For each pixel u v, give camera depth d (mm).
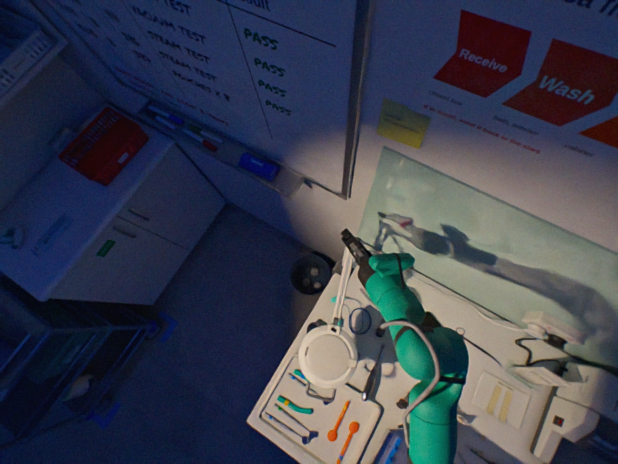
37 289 1122
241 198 1677
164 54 641
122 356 1675
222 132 873
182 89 754
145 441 1731
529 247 537
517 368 885
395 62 358
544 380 838
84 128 1311
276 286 1945
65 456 1739
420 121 420
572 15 234
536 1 238
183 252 1844
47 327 1109
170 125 907
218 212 1977
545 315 753
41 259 1158
